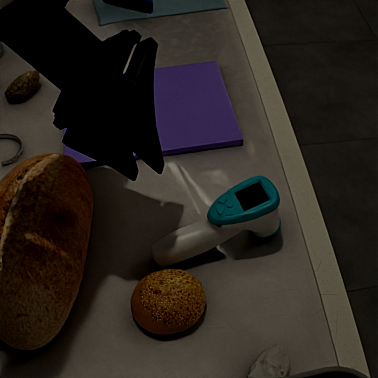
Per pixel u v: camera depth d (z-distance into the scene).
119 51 0.503
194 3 0.982
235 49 0.891
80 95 0.505
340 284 0.613
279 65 2.347
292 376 0.342
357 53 2.400
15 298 0.539
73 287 0.578
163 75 0.837
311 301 0.601
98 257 0.647
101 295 0.614
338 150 2.025
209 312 0.598
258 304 0.602
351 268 1.703
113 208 0.692
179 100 0.799
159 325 0.565
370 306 1.614
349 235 1.783
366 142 2.048
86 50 0.485
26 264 0.553
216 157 0.741
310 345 0.568
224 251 0.647
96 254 0.649
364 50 2.415
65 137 0.535
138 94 0.532
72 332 0.585
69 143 0.535
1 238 0.568
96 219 0.682
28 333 0.537
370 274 1.685
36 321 0.538
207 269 0.633
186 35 0.920
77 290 0.593
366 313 1.600
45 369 0.557
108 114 0.489
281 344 0.570
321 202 1.874
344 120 2.124
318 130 2.091
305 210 0.681
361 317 1.592
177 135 0.754
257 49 0.890
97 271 0.634
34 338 0.540
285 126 0.774
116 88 0.506
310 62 2.358
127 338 0.580
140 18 0.957
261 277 0.624
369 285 1.660
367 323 1.578
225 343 0.574
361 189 1.904
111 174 0.727
